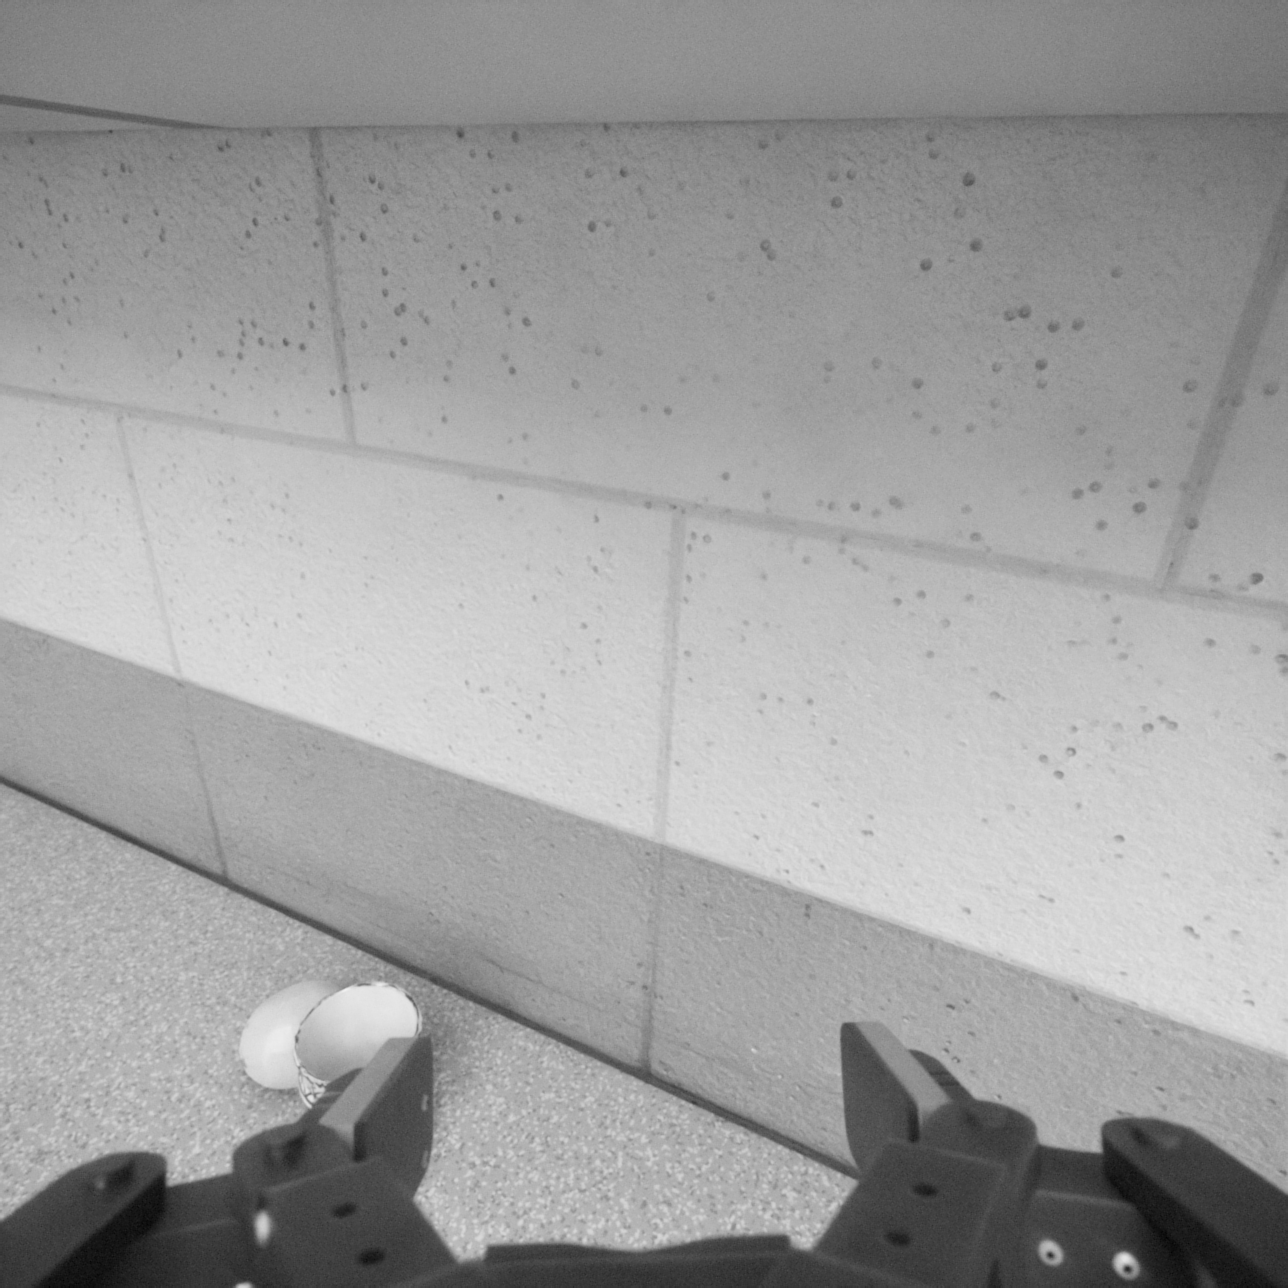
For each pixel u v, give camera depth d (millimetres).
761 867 497
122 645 711
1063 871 414
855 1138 140
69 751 827
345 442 514
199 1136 554
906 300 345
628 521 445
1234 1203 85
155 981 664
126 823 833
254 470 555
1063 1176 101
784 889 500
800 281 361
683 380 401
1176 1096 435
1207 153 287
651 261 386
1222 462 321
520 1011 663
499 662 526
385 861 664
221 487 576
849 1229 74
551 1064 611
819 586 412
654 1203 526
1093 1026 440
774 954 520
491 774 570
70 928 710
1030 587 369
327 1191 84
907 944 473
